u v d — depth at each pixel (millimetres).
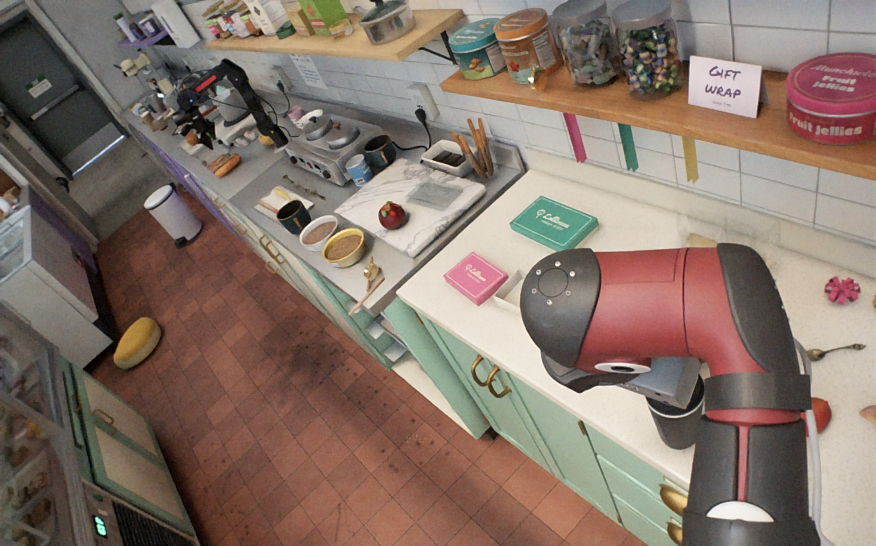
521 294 441
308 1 1519
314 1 1497
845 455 749
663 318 376
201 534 2208
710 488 346
